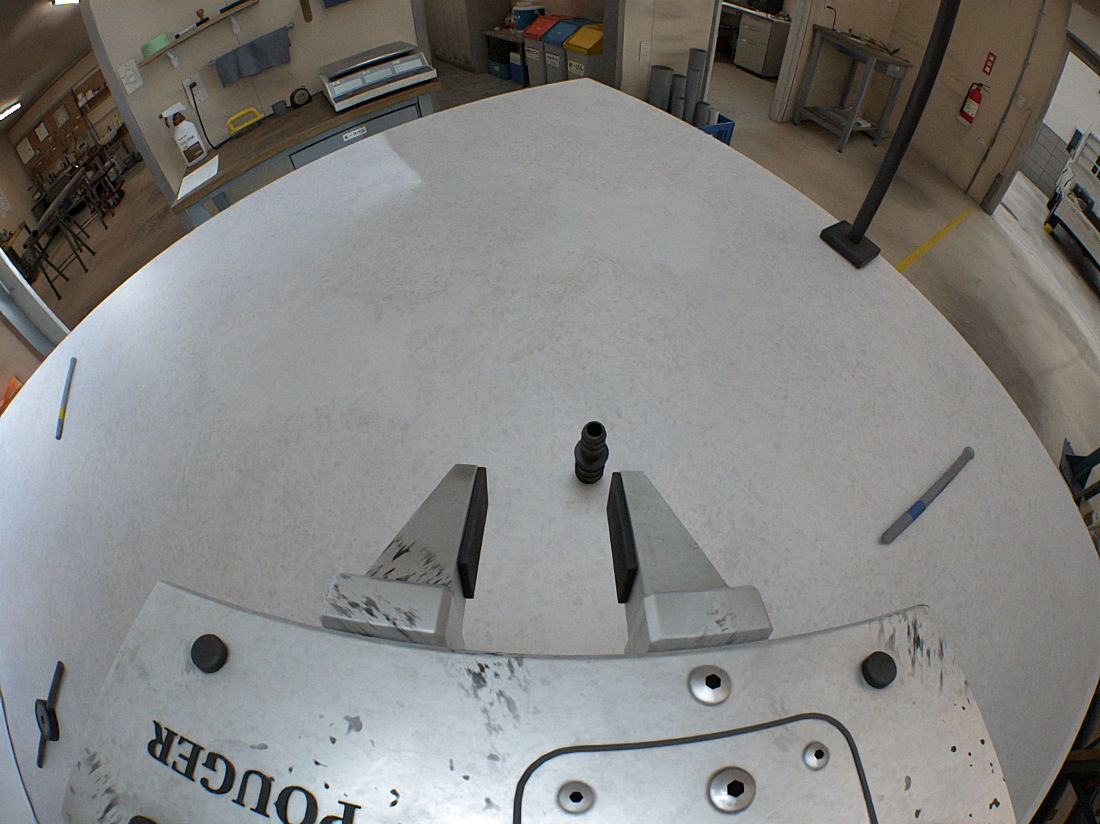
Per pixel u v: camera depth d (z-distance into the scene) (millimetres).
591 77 2114
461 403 301
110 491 259
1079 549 195
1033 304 1666
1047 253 2129
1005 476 251
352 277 374
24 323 775
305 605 227
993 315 1565
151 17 470
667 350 321
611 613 229
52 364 357
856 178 2163
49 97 1649
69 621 184
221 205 1149
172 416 300
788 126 2523
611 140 503
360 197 451
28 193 2263
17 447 278
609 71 1714
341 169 499
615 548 95
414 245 393
